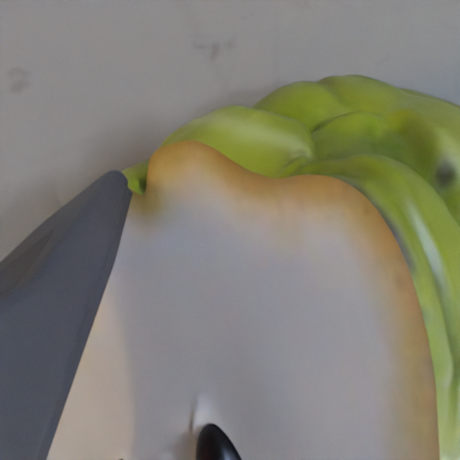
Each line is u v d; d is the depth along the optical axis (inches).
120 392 5.25
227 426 4.64
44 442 3.13
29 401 3.13
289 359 4.16
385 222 3.54
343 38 5.18
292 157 3.97
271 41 5.16
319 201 3.75
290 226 3.91
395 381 3.73
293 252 3.95
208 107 5.39
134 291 4.86
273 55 5.22
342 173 3.72
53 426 3.21
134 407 5.19
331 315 3.90
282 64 5.26
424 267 3.56
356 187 3.60
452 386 3.69
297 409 4.22
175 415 4.92
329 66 5.29
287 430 4.31
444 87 5.43
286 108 4.43
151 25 5.05
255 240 4.10
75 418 5.73
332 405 4.05
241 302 4.27
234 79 5.29
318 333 3.98
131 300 4.91
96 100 5.31
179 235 4.45
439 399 3.63
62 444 5.96
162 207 4.48
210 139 4.15
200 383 4.69
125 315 4.99
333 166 3.76
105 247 4.04
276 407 4.32
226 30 5.10
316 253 3.85
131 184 4.64
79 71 5.18
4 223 5.78
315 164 3.81
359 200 3.60
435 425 3.65
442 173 3.97
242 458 4.63
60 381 3.33
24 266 4.10
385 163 3.67
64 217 4.26
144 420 5.15
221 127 4.18
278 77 5.31
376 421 3.88
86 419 5.63
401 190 3.61
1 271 4.28
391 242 3.55
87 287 3.77
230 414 4.60
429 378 3.61
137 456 5.33
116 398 5.30
